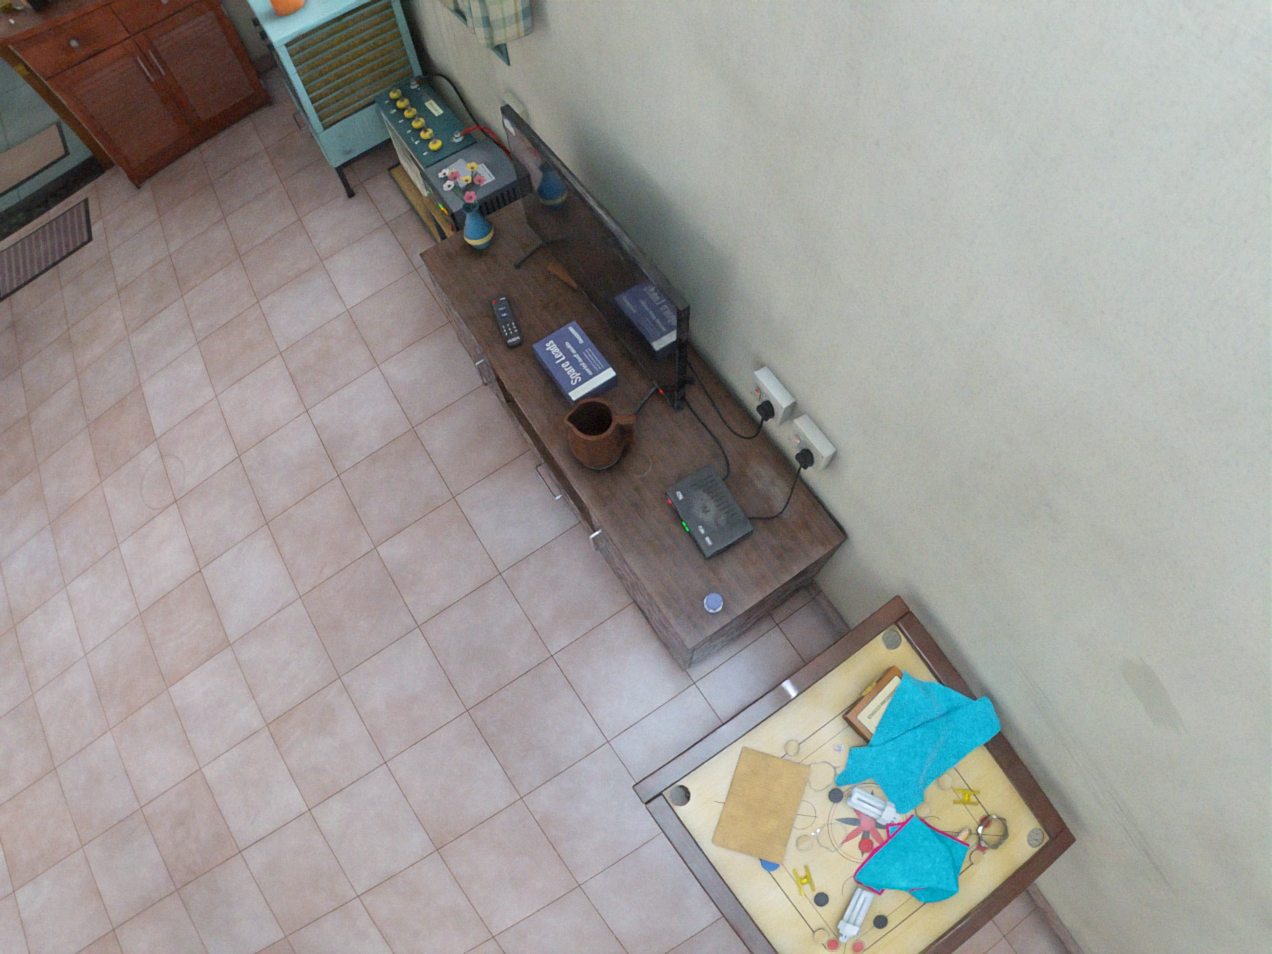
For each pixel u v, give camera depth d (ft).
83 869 6.164
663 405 5.980
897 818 4.482
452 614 7.217
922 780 4.635
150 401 8.157
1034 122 2.080
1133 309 2.167
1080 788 4.256
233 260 8.895
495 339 6.223
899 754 4.612
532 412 5.973
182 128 9.230
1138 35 1.558
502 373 6.105
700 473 5.631
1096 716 3.689
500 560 7.407
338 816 6.501
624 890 6.289
